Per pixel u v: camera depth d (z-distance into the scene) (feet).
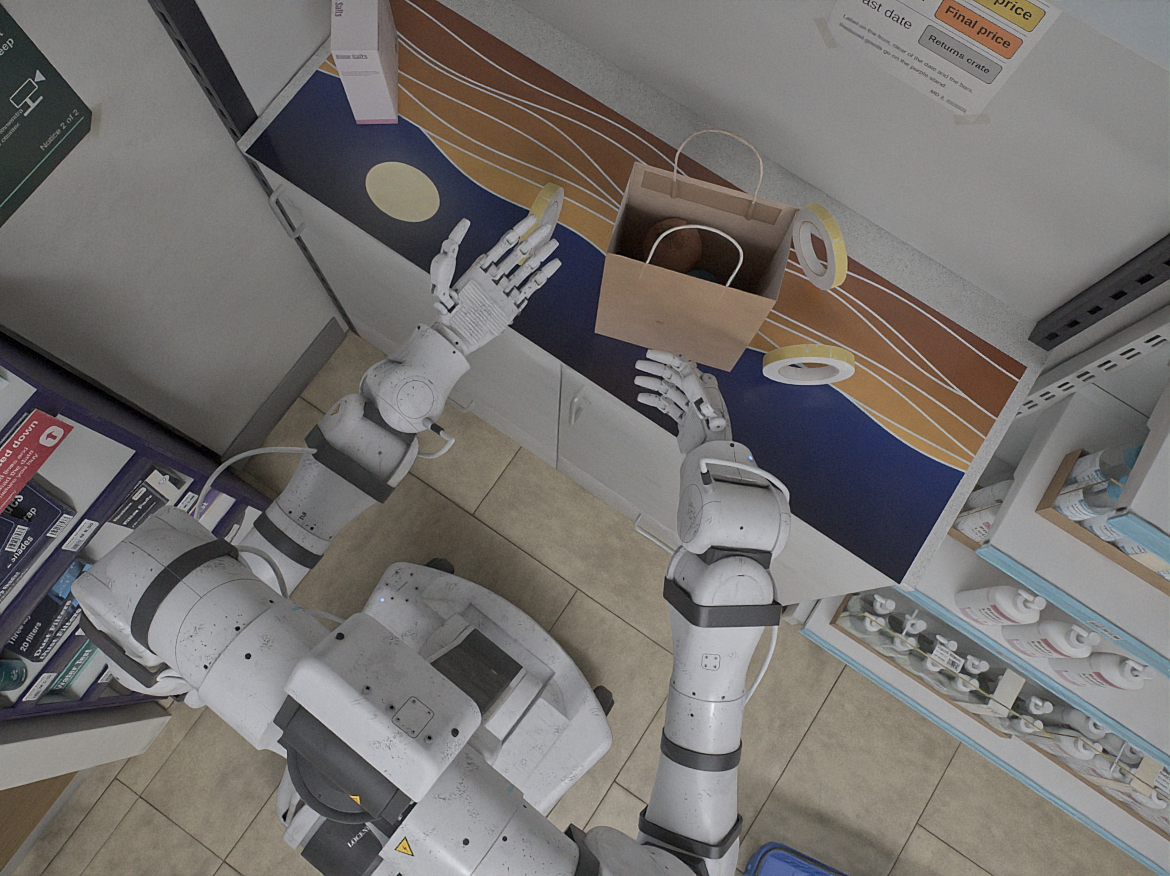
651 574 6.889
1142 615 4.104
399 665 2.084
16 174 3.531
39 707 4.871
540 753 5.388
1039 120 3.273
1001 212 3.786
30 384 3.333
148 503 4.742
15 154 3.472
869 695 6.731
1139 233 3.441
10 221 3.646
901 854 6.482
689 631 2.892
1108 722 5.030
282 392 6.807
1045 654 4.865
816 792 6.562
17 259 3.796
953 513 4.053
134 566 2.306
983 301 4.294
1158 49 1.832
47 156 3.612
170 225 4.543
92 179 3.901
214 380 5.853
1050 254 3.824
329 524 3.241
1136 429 4.308
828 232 3.915
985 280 4.229
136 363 4.985
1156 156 3.109
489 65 4.503
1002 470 5.362
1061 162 3.375
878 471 4.083
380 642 2.106
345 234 4.748
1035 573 4.134
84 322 4.404
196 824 6.386
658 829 3.015
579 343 4.181
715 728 2.940
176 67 3.946
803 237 4.209
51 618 4.575
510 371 5.142
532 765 5.371
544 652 5.702
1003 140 3.451
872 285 4.292
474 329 3.408
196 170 4.469
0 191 3.512
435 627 5.538
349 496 3.230
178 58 3.925
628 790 6.528
